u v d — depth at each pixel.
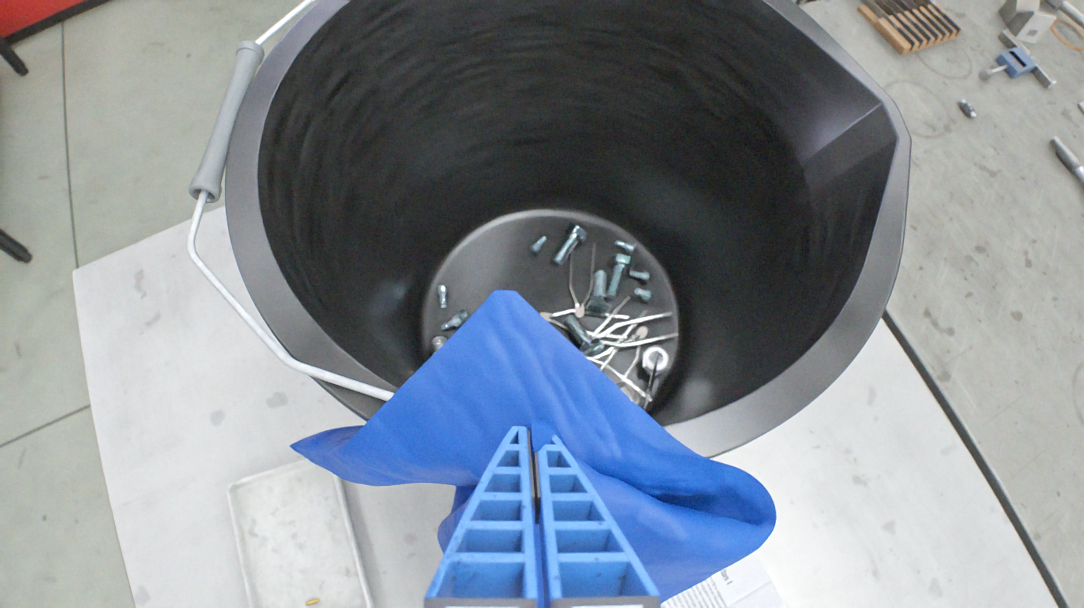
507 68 0.419
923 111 0.646
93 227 1.586
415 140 0.422
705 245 0.464
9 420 1.351
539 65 0.422
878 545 0.454
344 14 0.316
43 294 1.497
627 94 0.433
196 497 0.457
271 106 0.283
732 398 0.246
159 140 1.714
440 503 0.463
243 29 1.911
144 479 0.461
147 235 1.578
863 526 0.460
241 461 0.470
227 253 0.547
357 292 0.370
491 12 0.378
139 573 0.430
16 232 1.576
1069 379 0.515
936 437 0.491
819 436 0.490
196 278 0.536
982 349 0.526
